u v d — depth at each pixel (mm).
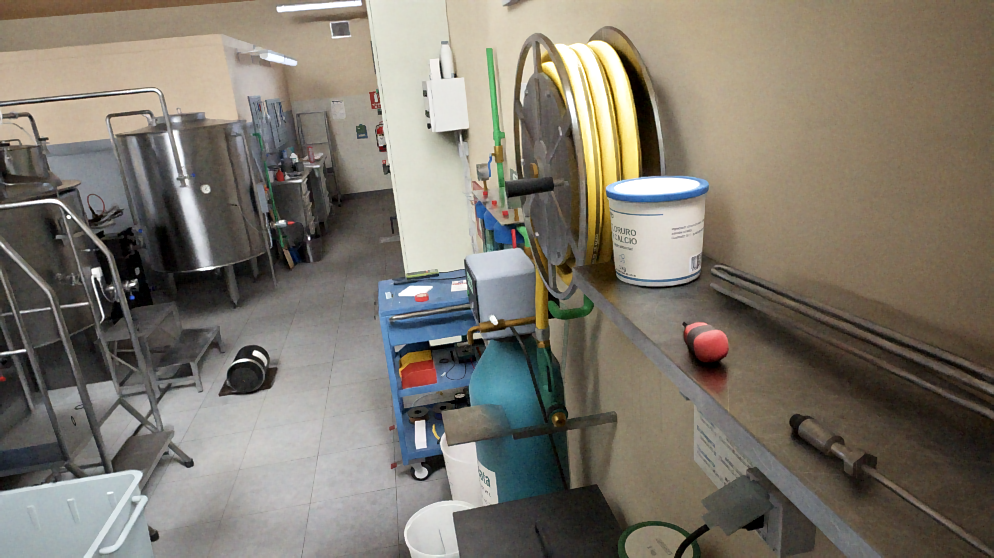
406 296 2853
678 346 669
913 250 573
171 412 3945
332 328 5068
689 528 1184
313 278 6477
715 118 881
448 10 3565
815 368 596
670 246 823
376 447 3341
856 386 558
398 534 2681
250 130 6881
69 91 6061
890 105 576
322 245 7821
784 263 770
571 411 1997
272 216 6732
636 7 1085
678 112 988
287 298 5924
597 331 1591
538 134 1123
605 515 1513
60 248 3989
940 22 513
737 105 822
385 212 9455
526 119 1222
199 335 4566
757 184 803
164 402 4087
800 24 680
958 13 496
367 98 10454
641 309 778
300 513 2877
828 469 454
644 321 741
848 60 619
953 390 488
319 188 8393
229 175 5508
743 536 976
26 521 2285
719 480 1020
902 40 552
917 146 553
